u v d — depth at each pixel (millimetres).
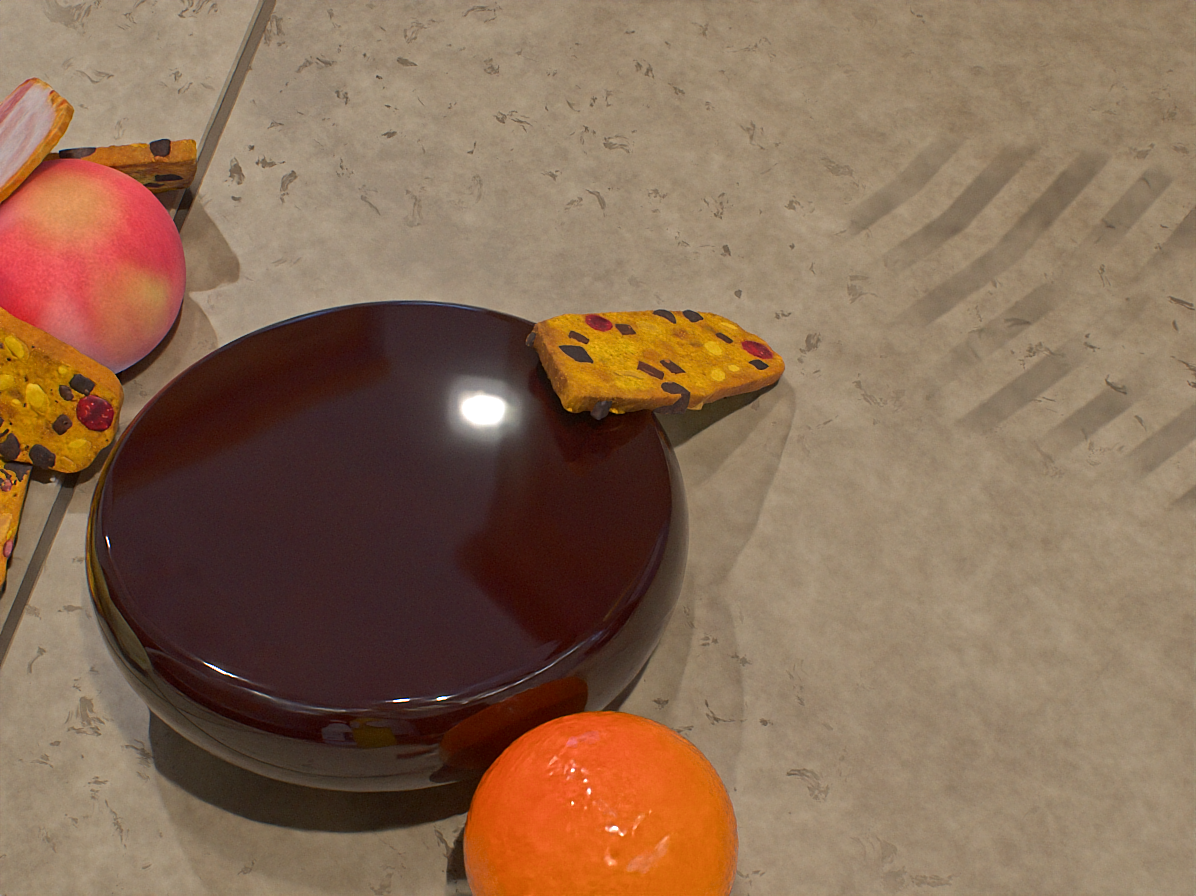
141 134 945
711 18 947
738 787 766
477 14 961
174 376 878
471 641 726
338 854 768
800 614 798
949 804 755
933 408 837
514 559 748
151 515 765
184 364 881
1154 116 897
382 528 759
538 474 773
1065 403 832
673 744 708
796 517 818
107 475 779
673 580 757
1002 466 821
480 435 786
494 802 700
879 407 839
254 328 887
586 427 787
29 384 836
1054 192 883
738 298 871
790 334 860
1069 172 887
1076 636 783
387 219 908
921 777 761
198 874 769
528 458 778
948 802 756
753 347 843
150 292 849
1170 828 744
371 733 712
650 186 904
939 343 851
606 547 751
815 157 903
